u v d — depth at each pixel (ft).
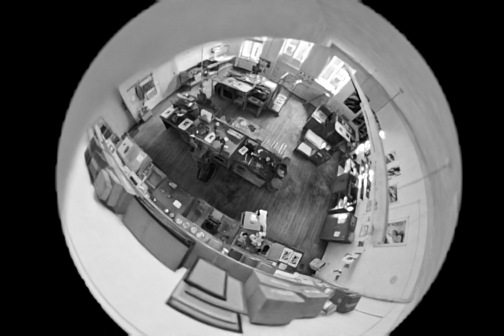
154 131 11.373
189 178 11.202
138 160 7.125
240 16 0.302
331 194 15.128
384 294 2.653
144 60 0.181
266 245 8.500
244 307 1.759
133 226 2.097
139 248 1.846
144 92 8.709
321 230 13.166
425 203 3.189
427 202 2.967
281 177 12.170
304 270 11.139
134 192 2.700
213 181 11.780
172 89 13.107
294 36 1.023
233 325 1.185
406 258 2.972
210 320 1.096
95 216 0.964
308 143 13.381
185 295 1.381
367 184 10.894
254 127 11.341
